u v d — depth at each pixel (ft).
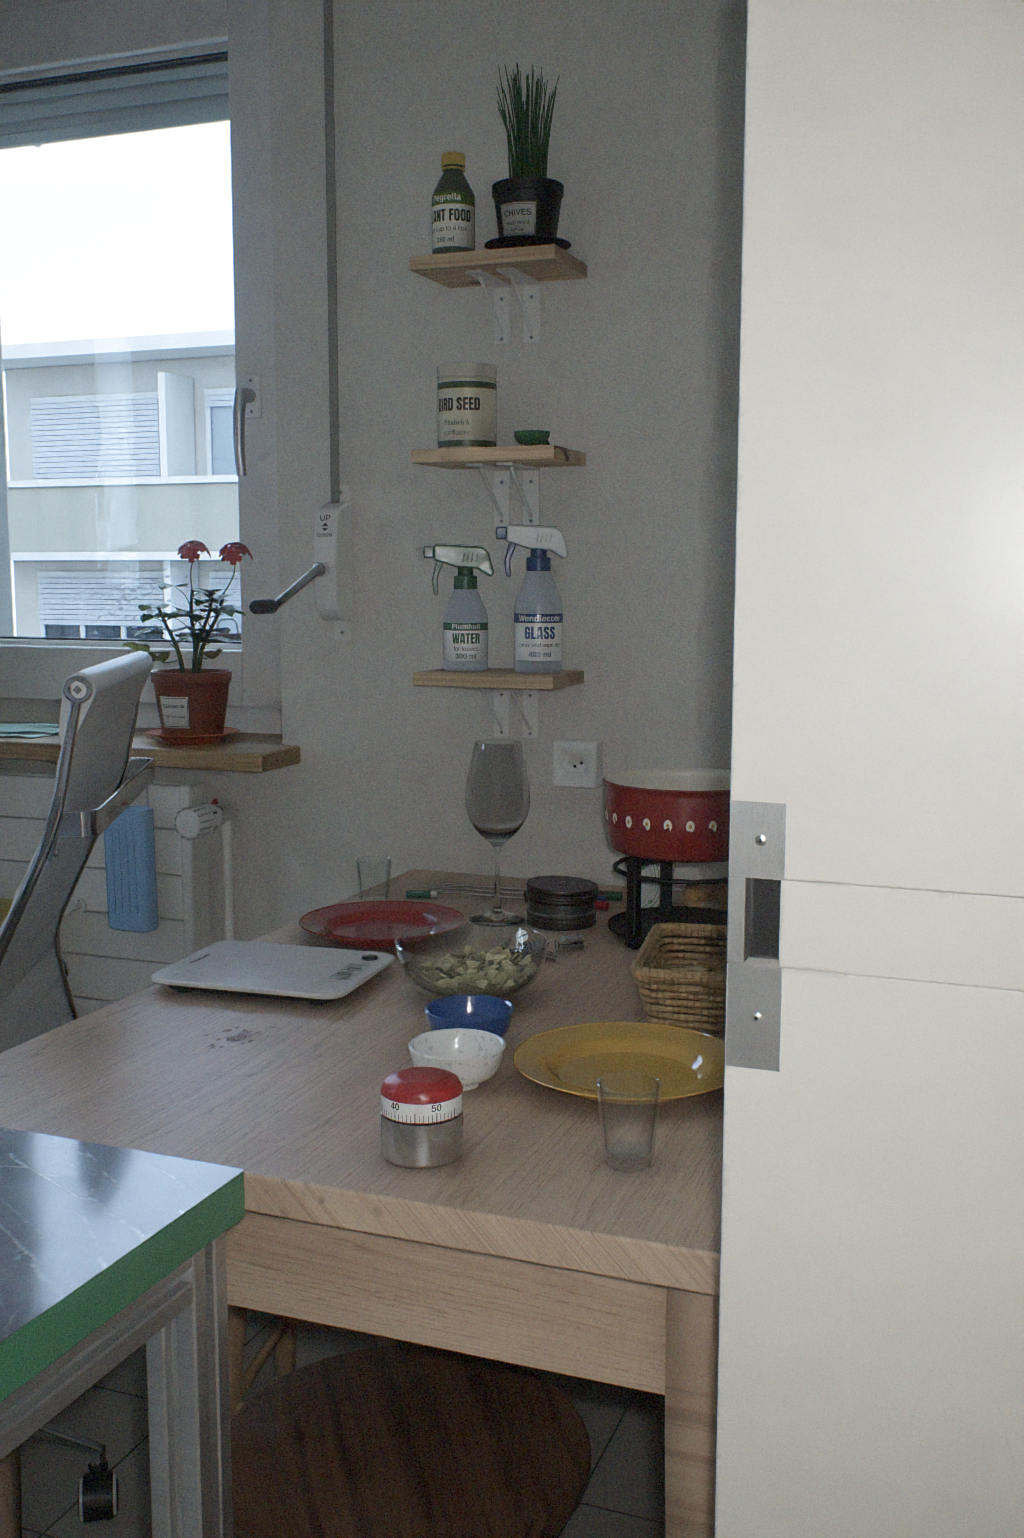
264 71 7.282
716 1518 2.513
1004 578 2.157
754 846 2.341
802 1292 2.407
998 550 2.156
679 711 6.579
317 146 6.876
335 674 7.185
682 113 6.250
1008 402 2.126
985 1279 2.295
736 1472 2.489
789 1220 2.399
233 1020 4.687
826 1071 2.346
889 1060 2.307
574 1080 4.088
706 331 6.327
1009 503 2.142
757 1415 2.462
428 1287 3.502
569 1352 3.386
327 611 6.979
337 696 7.196
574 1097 4.001
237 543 7.233
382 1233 3.377
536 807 6.887
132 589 8.060
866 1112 2.331
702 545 6.448
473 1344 3.476
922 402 2.168
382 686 7.100
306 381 7.047
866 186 2.160
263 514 7.591
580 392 6.563
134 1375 7.115
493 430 6.481
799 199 2.196
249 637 7.711
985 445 2.144
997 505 2.148
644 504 6.520
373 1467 3.961
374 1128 3.777
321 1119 3.839
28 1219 3.088
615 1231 3.187
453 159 6.356
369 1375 4.415
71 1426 6.689
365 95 6.758
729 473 6.366
